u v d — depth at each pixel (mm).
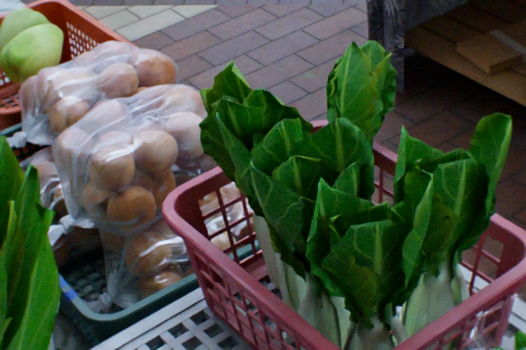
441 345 818
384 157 974
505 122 803
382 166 981
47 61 1473
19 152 1495
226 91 928
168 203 943
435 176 791
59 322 1254
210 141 878
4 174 550
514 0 3389
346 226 786
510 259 878
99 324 1086
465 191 803
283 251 818
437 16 3346
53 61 1483
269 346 904
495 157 822
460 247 848
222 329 987
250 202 869
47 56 1473
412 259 753
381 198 999
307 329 795
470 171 794
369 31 3225
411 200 777
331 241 766
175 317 1001
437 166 790
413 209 774
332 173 815
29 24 1545
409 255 741
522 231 867
